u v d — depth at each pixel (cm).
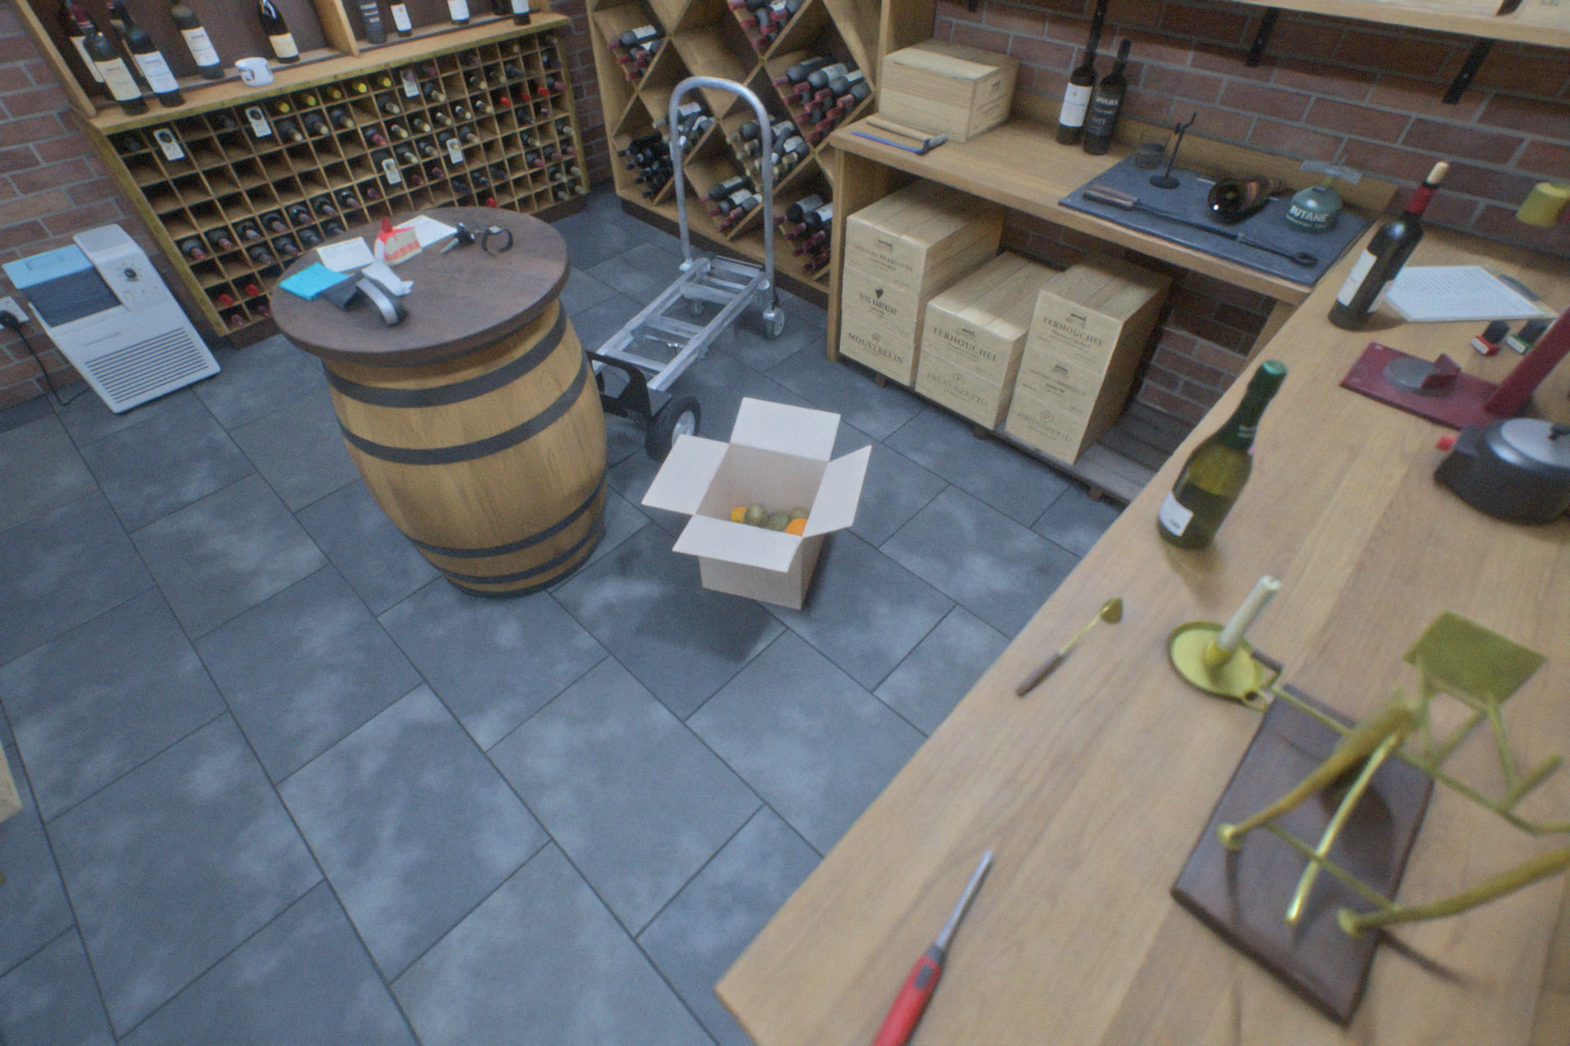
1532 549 117.9
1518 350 153.7
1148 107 225.2
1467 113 179.8
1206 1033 74.8
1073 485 256.0
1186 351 255.8
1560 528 120.9
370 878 170.3
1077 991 77.3
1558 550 117.7
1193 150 221.2
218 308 303.9
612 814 179.8
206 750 192.3
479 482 183.7
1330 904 80.7
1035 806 90.5
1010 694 101.1
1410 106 185.9
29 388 293.4
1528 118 173.7
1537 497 117.0
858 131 243.3
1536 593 112.0
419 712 199.1
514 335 173.1
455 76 330.8
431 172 338.2
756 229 361.6
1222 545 119.0
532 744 192.5
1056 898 83.4
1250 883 82.1
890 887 84.4
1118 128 232.3
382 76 302.6
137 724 197.7
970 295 259.0
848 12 255.3
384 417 172.0
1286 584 113.5
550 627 217.7
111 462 269.5
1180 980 77.9
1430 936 80.8
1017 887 84.2
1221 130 215.4
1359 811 87.5
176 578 231.9
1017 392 252.4
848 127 245.8
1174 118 222.0
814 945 80.4
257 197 307.0
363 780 186.3
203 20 277.1
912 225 256.0
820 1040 74.6
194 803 182.9
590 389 203.5
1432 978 78.1
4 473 266.0
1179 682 102.0
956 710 99.5
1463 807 90.2
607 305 339.5
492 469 183.0
